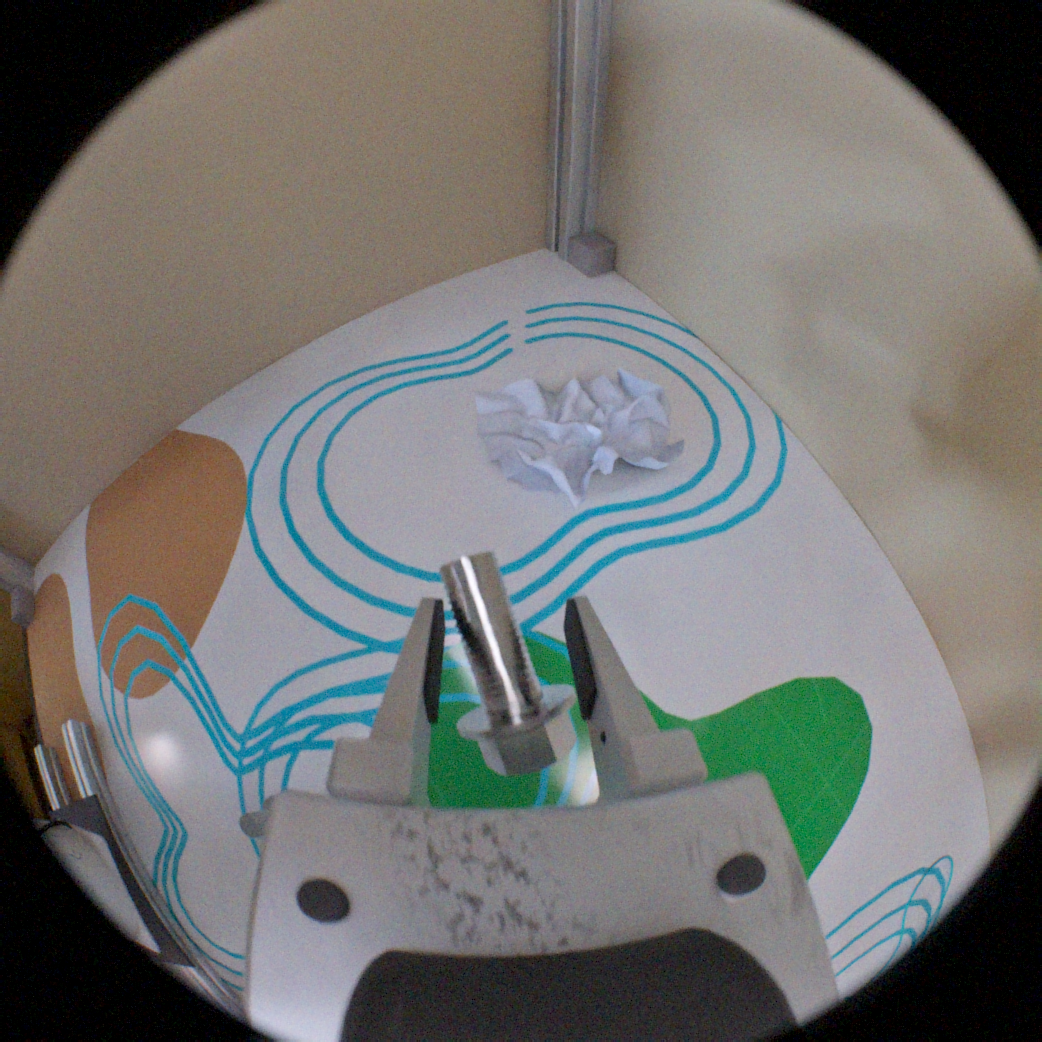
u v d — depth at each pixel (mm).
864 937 123
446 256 397
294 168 228
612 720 73
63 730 174
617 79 232
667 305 395
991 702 174
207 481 318
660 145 263
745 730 235
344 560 288
